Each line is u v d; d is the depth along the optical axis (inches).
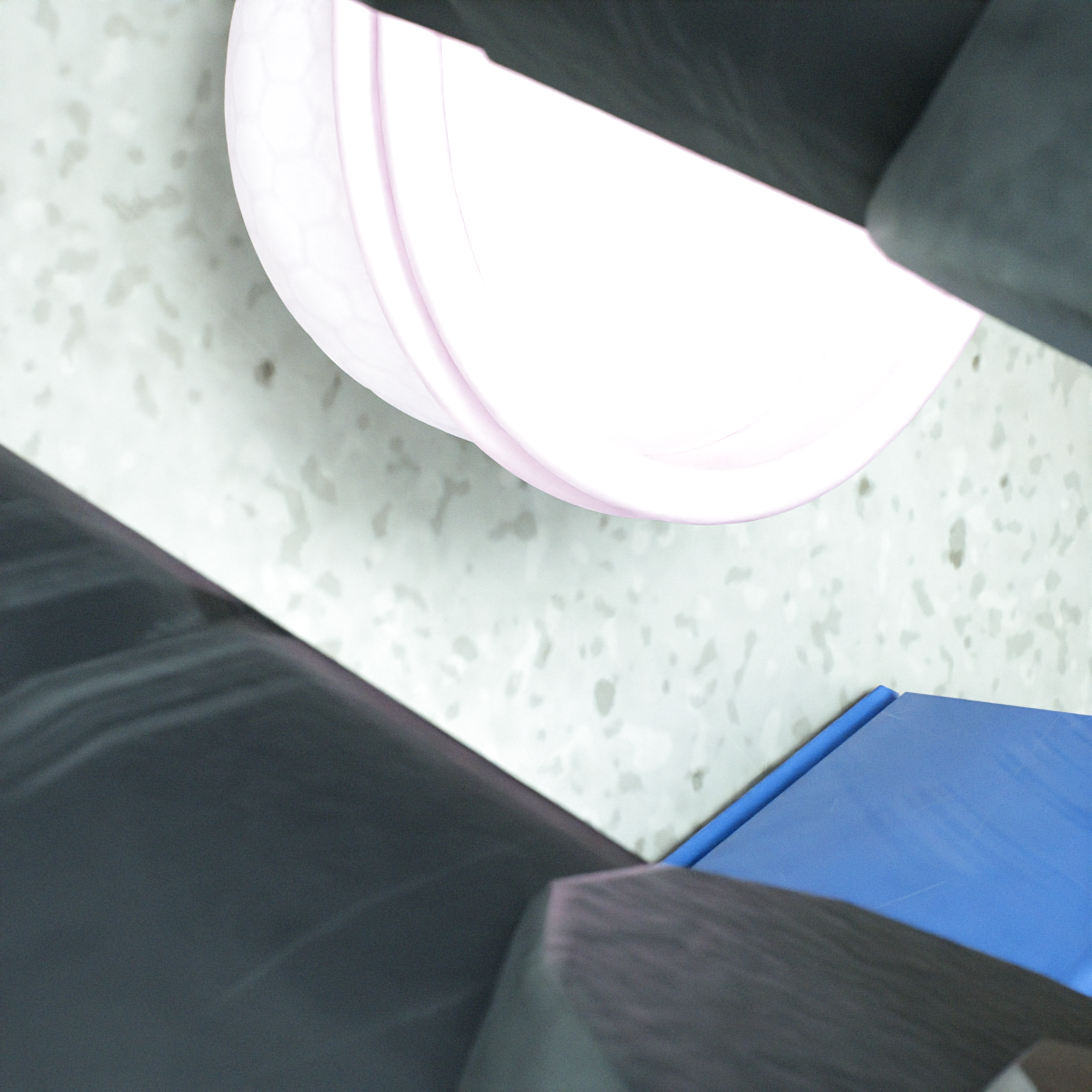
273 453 8.00
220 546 7.89
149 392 7.68
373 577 8.29
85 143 7.49
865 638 9.92
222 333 7.85
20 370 7.39
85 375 7.53
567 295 8.31
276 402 8.00
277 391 8.00
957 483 10.24
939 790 9.01
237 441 7.91
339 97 6.42
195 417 7.80
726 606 9.40
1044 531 10.64
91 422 7.56
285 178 6.88
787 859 8.90
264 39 6.91
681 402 7.91
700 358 8.10
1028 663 10.61
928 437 10.11
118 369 7.61
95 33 7.49
